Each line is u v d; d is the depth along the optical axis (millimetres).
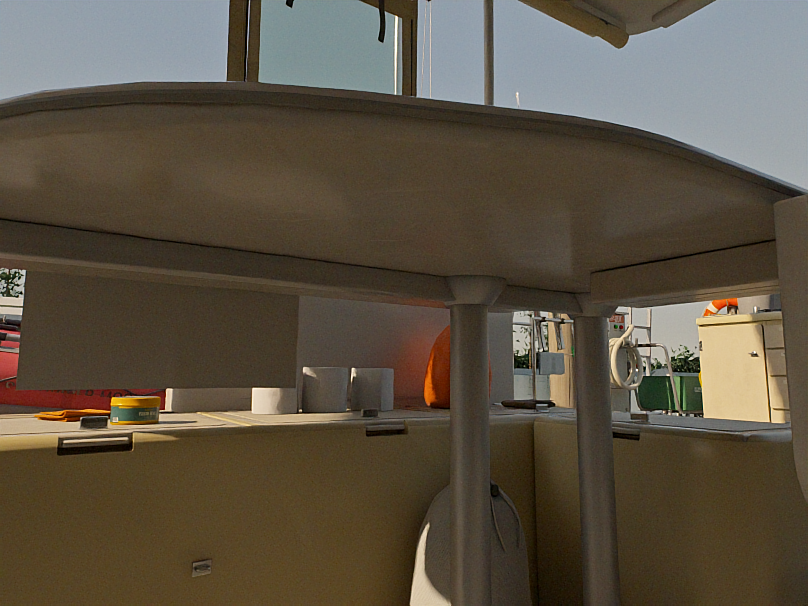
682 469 1021
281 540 992
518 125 369
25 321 855
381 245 655
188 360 972
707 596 970
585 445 996
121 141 371
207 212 530
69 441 843
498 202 490
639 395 4913
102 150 387
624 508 1113
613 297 771
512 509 1036
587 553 977
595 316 1015
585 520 985
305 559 1012
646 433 1086
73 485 836
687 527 1006
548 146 379
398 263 758
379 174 425
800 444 443
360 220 550
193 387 972
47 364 865
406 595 1115
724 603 947
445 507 1054
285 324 1075
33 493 809
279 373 1060
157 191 471
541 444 1304
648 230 579
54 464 826
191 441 929
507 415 1342
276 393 1273
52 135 364
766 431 1019
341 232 597
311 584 1013
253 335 1040
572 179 432
